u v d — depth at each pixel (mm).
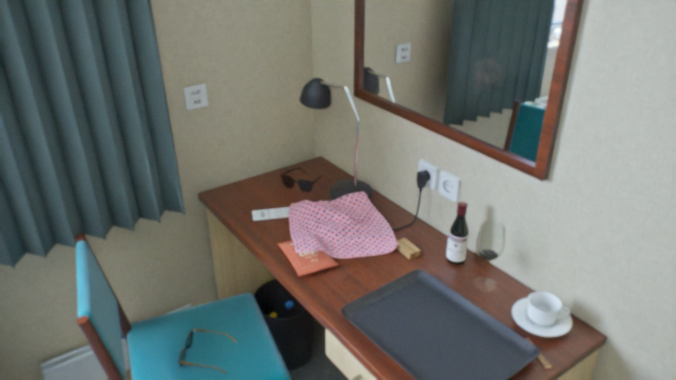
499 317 1469
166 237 2122
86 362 2040
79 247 1601
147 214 1892
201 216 2175
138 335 1820
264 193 2058
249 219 1901
